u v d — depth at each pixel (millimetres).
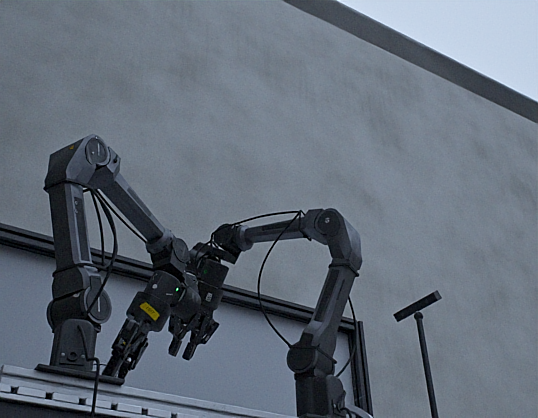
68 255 1093
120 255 1896
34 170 2066
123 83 2445
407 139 3228
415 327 2596
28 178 2041
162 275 1289
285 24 3182
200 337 1533
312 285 2426
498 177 3492
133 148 2315
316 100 3005
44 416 922
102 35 2513
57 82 2287
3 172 2007
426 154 3248
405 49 3665
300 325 2182
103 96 2363
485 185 3386
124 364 1270
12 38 2282
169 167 2356
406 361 2479
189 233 2255
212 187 2414
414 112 3385
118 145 2287
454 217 3104
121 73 2465
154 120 2432
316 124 2917
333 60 3240
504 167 3577
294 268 2423
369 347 2418
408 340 2540
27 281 1751
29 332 1687
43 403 920
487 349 2752
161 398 1031
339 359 2200
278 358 2067
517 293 3059
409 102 3409
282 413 1975
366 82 3294
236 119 2664
